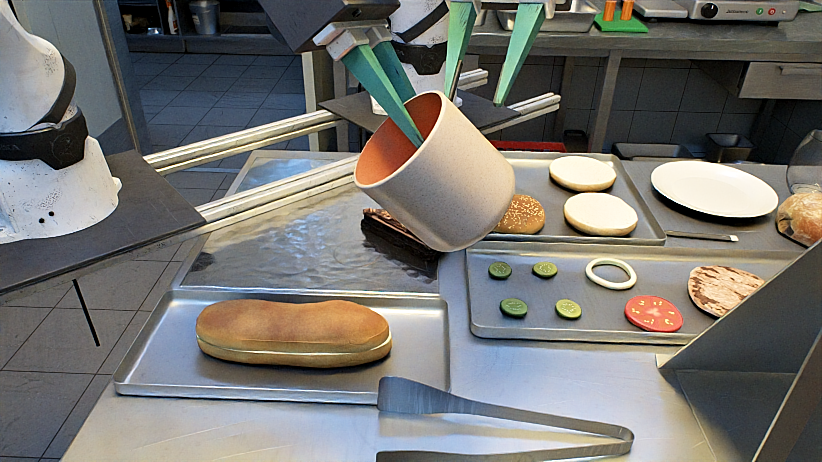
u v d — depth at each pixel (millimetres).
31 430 1624
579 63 2579
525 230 836
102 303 2088
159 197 855
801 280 426
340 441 545
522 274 767
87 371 1813
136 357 627
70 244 749
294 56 4716
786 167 1056
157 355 633
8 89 672
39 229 755
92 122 2497
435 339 661
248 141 1070
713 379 618
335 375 612
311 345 599
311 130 1149
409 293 733
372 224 843
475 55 1918
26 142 705
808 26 1992
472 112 1163
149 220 801
